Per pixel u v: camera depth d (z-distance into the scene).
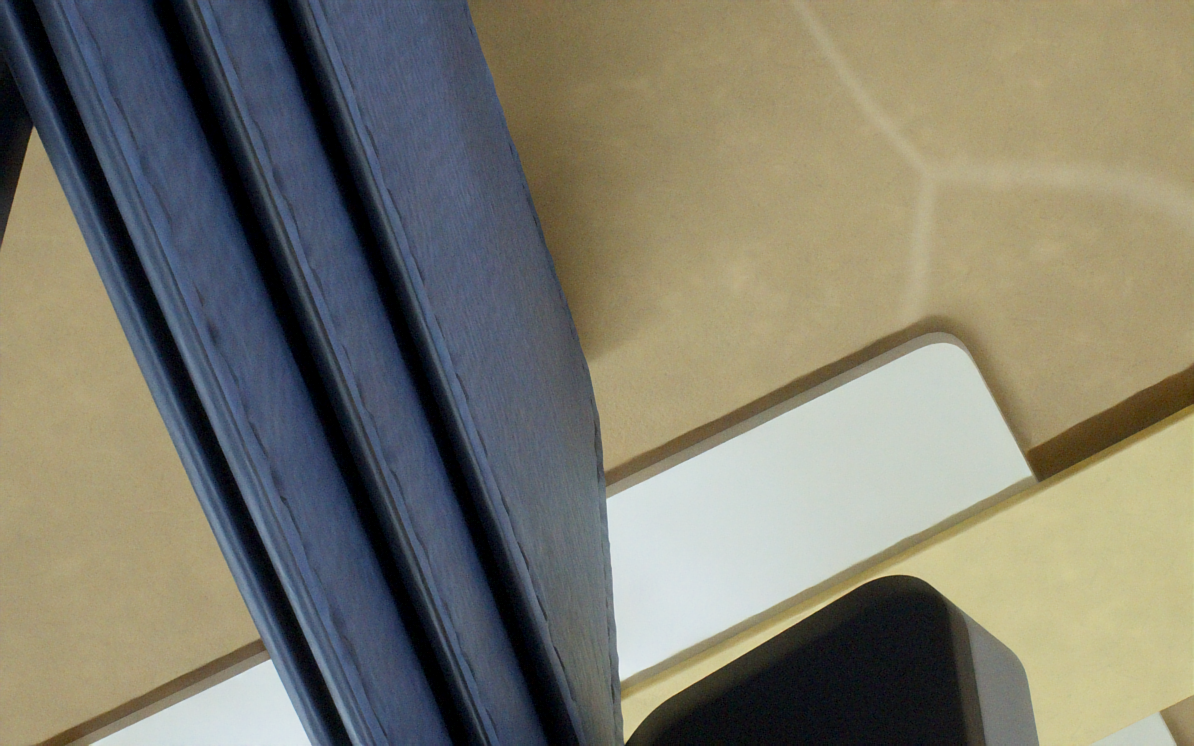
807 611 0.172
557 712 0.109
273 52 0.089
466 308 0.110
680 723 0.120
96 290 0.159
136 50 0.076
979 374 0.164
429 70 0.118
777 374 0.165
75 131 0.072
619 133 0.155
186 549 0.170
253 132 0.083
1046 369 0.165
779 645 0.118
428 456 0.099
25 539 0.169
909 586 0.114
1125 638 0.175
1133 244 0.161
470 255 0.115
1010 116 0.155
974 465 0.168
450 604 0.096
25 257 0.158
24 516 0.168
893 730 0.109
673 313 0.162
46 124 0.070
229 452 0.076
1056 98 0.155
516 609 0.106
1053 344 0.164
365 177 0.094
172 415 0.076
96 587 0.172
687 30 0.151
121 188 0.071
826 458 0.167
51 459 0.166
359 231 0.097
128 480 0.167
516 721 0.104
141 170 0.073
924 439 0.166
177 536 0.170
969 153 0.156
